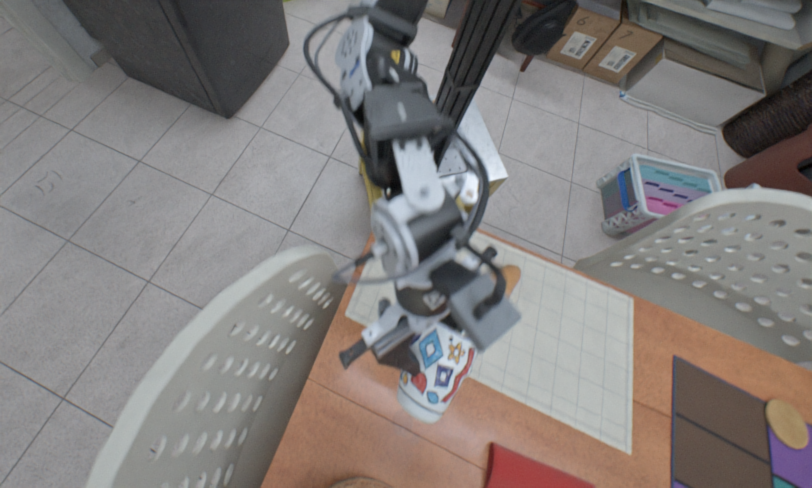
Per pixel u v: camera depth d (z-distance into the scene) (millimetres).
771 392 590
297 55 1833
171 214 1355
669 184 1372
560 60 1983
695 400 571
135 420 411
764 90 1631
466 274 269
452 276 271
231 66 1403
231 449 605
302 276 574
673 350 609
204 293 1228
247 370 591
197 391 490
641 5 1707
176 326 1170
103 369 1094
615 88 1933
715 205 644
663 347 610
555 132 1738
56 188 1364
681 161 1721
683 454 533
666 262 840
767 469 533
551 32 1535
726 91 1674
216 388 527
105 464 389
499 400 548
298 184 1468
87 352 1111
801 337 794
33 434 1003
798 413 570
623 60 1827
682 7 1452
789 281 753
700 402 570
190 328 462
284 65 1790
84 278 1216
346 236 1377
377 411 526
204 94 1444
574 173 1626
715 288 850
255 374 620
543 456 518
